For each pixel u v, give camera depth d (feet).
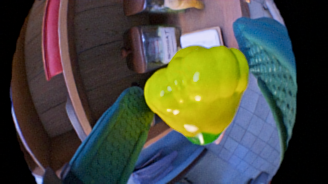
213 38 0.743
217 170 4.125
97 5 0.960
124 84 1.563
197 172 5.641
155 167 2.350
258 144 2.088
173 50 1.026
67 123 1.153
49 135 0.942
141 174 2.150
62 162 0.712
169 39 0.974
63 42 0.436
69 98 0.789
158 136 1.193
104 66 1.311
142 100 0.270
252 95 2.337
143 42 0.842
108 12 1.087
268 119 1.746
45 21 0.314
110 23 1.162
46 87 0.841
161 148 2.769
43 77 0.779
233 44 0.669
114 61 1.372
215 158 4.192
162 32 0.917
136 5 0.707
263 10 0.954
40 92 0.776
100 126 0.166
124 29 1.301
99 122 0.179
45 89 0.834
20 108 0.283
